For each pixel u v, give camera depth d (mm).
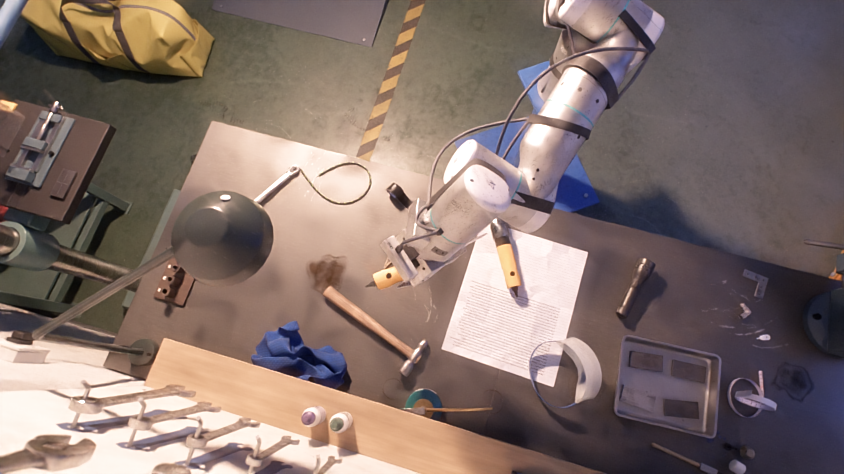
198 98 2441
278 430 1034
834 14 2459
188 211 707
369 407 1062
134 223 2276
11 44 2554
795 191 2223
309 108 2408
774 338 1236
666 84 2385
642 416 1194
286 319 1284
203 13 2573
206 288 1313
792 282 1272
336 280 1307
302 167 1398
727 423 1187
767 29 2448
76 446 472
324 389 1075
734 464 1143
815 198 2212
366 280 1306
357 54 2481
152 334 1284
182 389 929
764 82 2372
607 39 905
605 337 1249
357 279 1307
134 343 1250
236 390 1080
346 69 2460
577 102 883
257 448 643
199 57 2403
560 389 1219
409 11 2539
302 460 845
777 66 2392
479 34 2492
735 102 2349
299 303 1295
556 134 891
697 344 1238
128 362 1267
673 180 2254
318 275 1313
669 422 1189
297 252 1332
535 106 1602
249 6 2561
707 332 1245
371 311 1283
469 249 1320
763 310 1255
